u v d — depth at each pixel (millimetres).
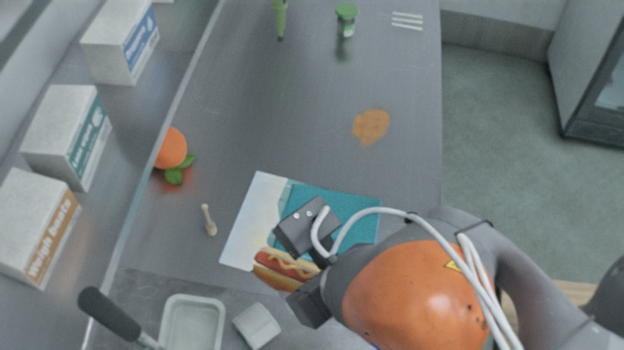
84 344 499
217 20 1476
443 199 2187
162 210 1103
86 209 598
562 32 2385
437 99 1306
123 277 1007
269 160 1185
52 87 603
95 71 700
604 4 1870
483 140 2380
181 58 751
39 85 713
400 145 1217
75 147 568
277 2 1249
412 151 1208
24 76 667
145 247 1049
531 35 2588
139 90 713
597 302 747
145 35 722
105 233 580
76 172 575
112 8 696
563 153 2347
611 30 1803
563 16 2375
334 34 1443
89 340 510
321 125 1247
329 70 1357
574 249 2042
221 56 1384
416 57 1396
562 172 2281
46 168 570
